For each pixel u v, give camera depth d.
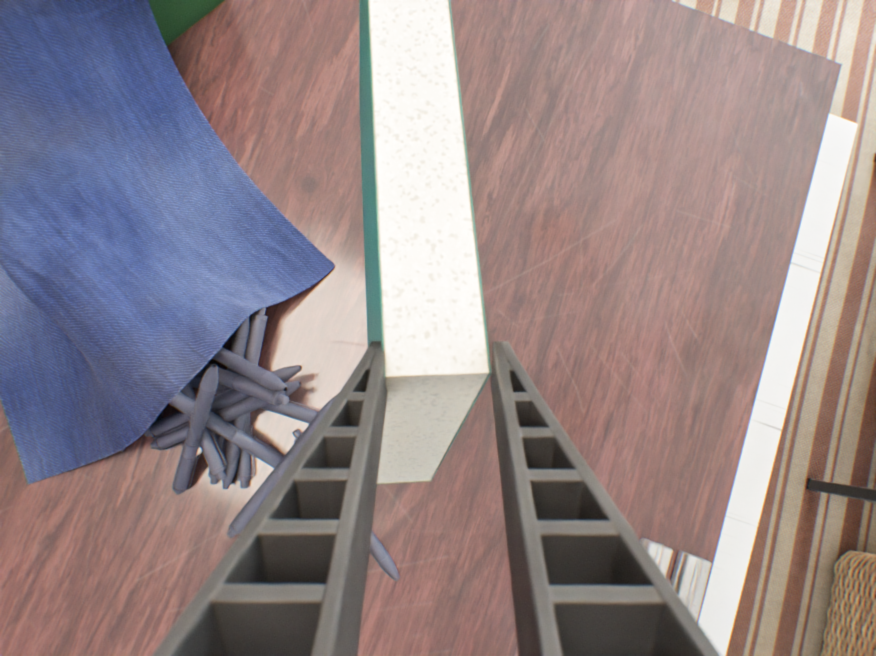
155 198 0.529
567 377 0.563
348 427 0.135
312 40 0.584
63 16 0.432
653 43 0.612
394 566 0.522
